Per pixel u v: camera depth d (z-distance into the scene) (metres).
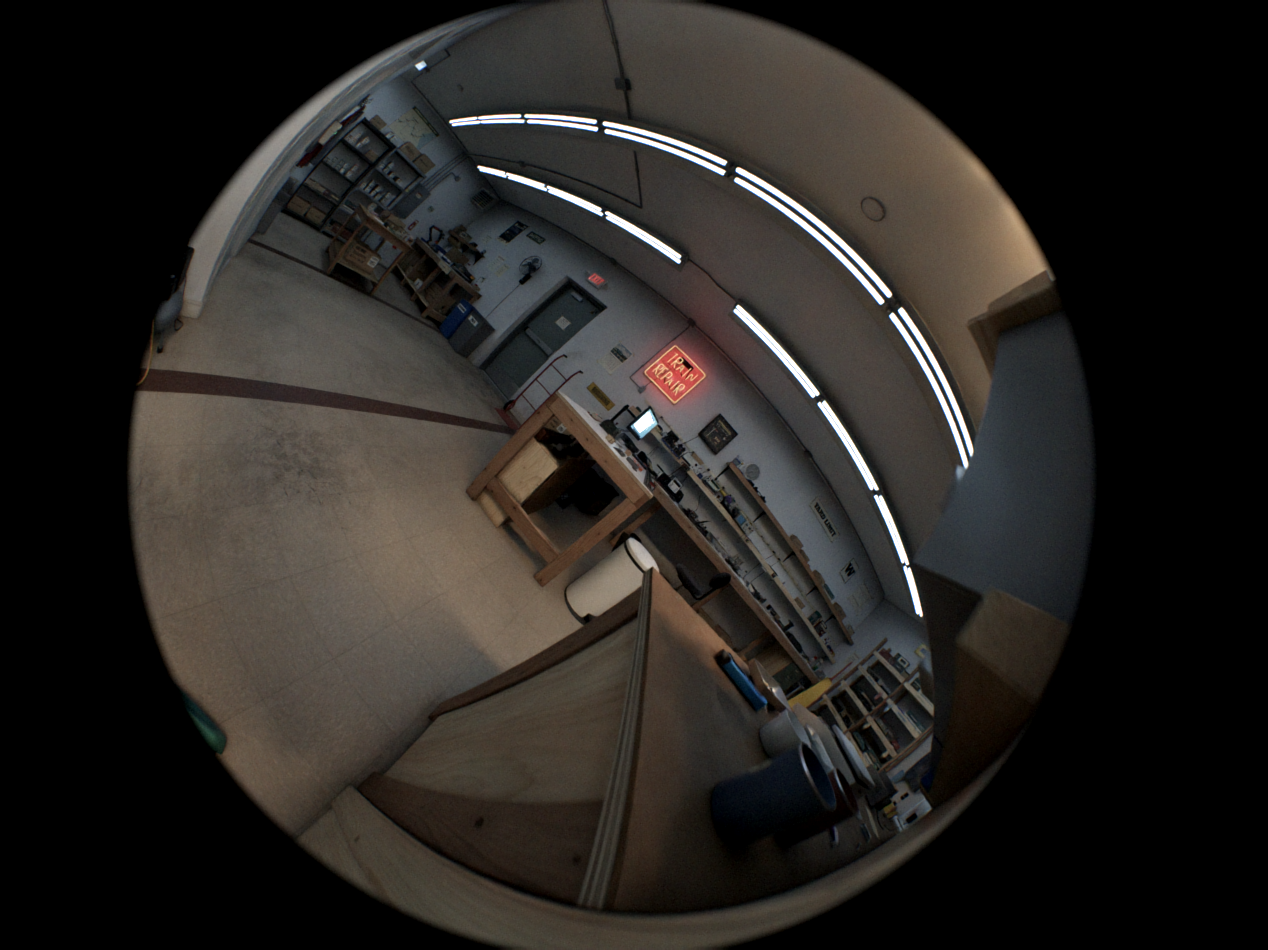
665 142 0.876
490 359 4.039
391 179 1.528
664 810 0.083
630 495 1.503
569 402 1.544
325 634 0.430
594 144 1.212
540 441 1.723
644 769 0.111
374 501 0.964
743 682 0.329
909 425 1.217
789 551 3.312
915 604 1.914
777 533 3.332
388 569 0.826
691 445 3.458
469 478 1.813
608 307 3.505
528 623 1.285
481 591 1.194
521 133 1.306
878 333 1.035
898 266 0.574
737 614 3.474
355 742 0.263
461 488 1.653
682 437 3.470
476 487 1.653
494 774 0.176
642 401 3.521
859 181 0.362
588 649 0.397
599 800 0.099
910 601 2.022
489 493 1.682
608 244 2.992
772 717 0.329
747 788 0.097
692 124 0.641
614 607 0.473
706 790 0.113
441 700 0.613
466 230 3.818
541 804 0.107
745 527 3.041
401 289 3.202
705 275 2.177
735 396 3.325
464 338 3.479
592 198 2.130
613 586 1.615
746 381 3.286
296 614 0.373
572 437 2.468
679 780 0.114
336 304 1.333
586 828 0.074
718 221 1.402
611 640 0.373
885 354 1.089
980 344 0.097
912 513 1.609
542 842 0.065
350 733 0.273
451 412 2.229
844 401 1.831
